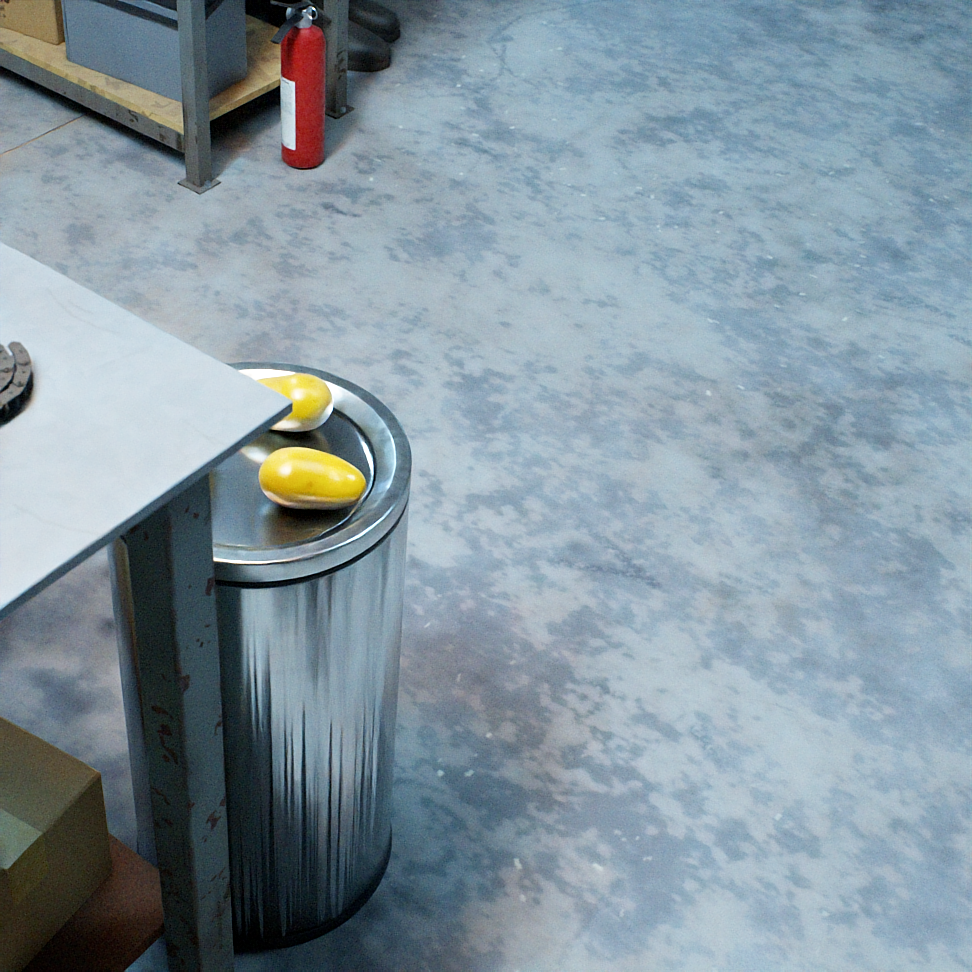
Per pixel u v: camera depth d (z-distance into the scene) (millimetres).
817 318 2847
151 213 2962
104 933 1583
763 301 2877
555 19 3714
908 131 3411
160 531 1214
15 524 1067
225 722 1557
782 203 3145
